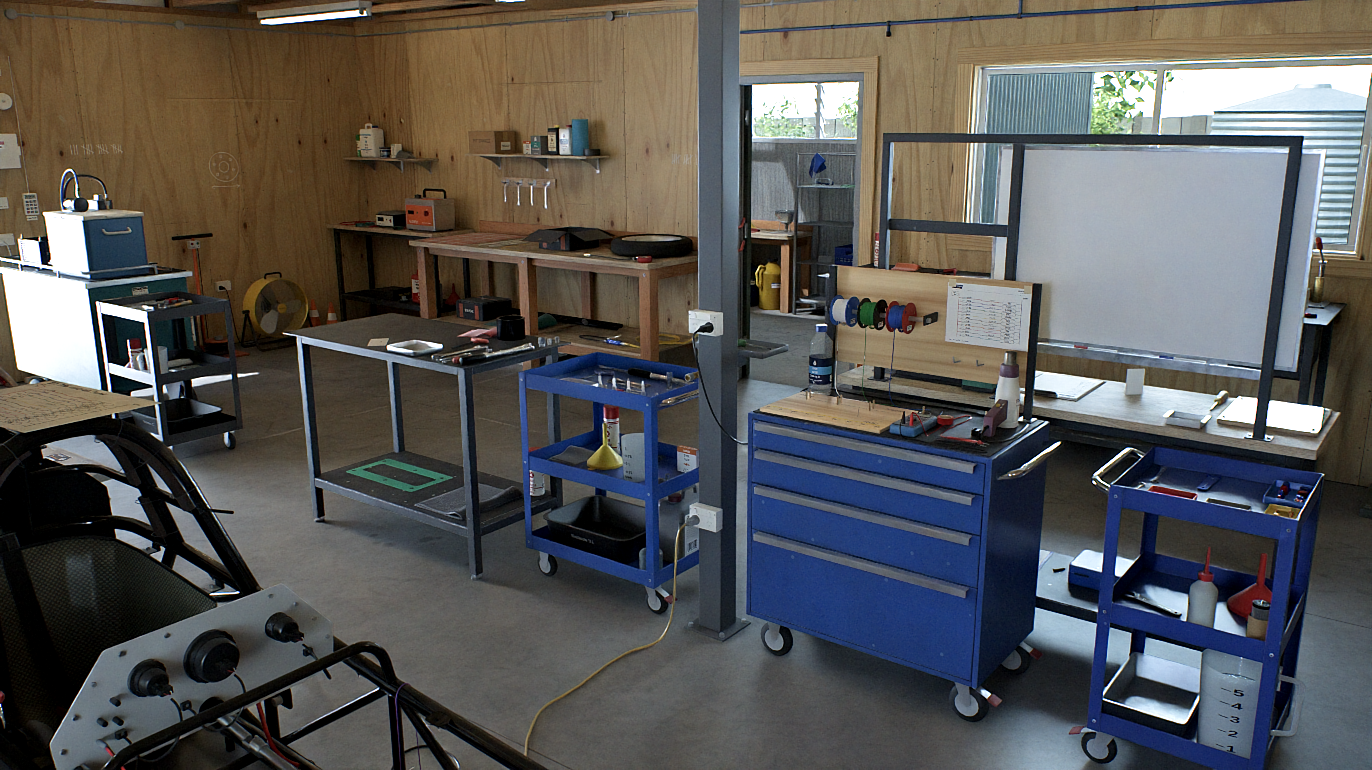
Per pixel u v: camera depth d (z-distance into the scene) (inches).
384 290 366.58
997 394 131.83
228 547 96.77
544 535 175.44
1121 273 130.82
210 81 333.89
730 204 140.51
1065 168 132.43
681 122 295.24
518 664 145.59
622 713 133.52
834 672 143.09
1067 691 138.09
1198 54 214.55
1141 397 142.77
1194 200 124.31
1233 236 122.58
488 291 352.62
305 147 363.17
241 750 103.01
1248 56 209.93
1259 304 122.31
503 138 329.43
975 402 143.72
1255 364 123.77
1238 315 123.86
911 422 128.30
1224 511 107.70
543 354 176.94
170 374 224.65
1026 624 139.19
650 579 157.17
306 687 139.98
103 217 238.66
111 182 314.62
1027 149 134.80
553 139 317.71
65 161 303.86
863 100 260.35
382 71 366.79
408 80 359.66
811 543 137.91
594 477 160.27
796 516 138.52
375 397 284.87
